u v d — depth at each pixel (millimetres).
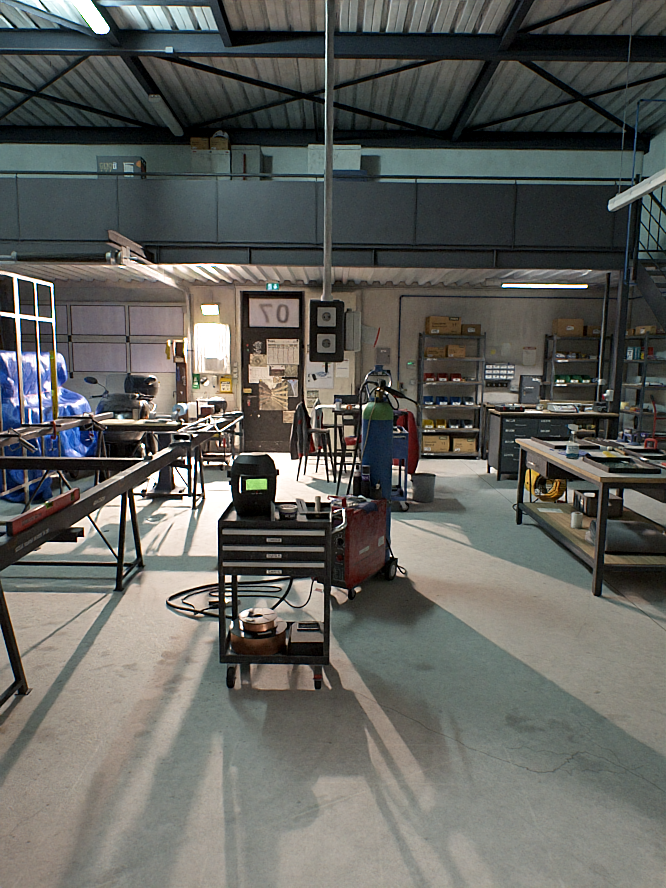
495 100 8580
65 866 2008
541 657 3458
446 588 4477
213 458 8990
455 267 8265
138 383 9365
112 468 4485
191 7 6452
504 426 8359
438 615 4005
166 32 6856
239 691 3069
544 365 10400
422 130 9451
